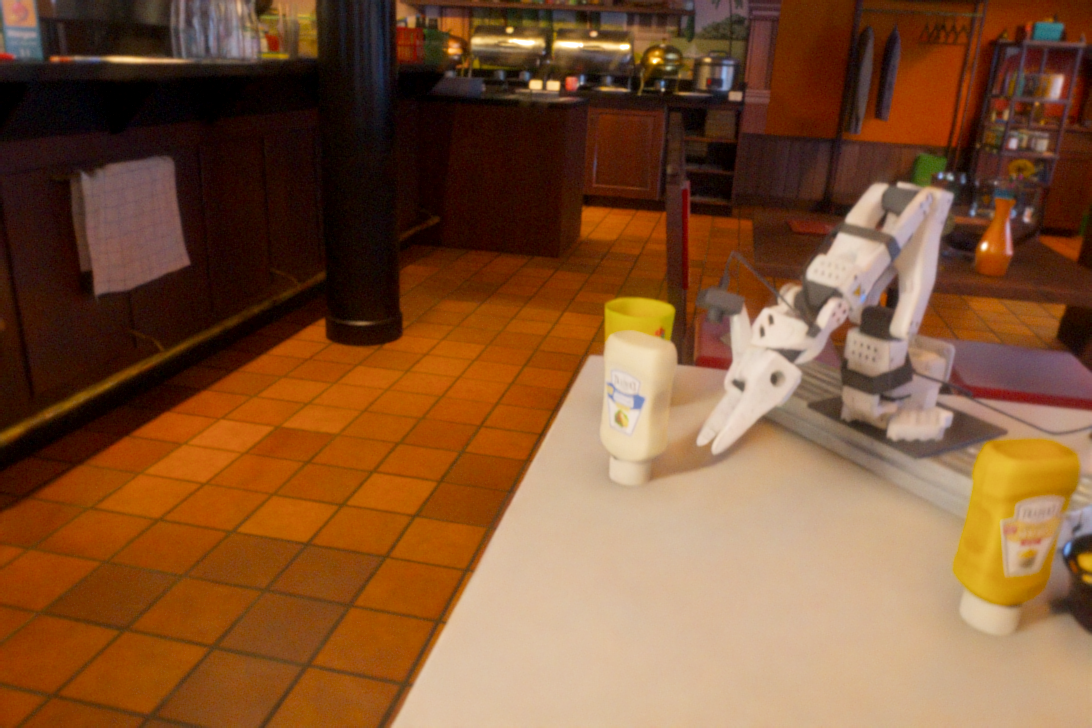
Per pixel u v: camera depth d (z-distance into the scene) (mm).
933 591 697
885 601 681
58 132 2371
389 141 3314
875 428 893
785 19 7003
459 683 571
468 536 2166
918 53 6880
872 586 700
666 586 688
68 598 1848
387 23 3168
